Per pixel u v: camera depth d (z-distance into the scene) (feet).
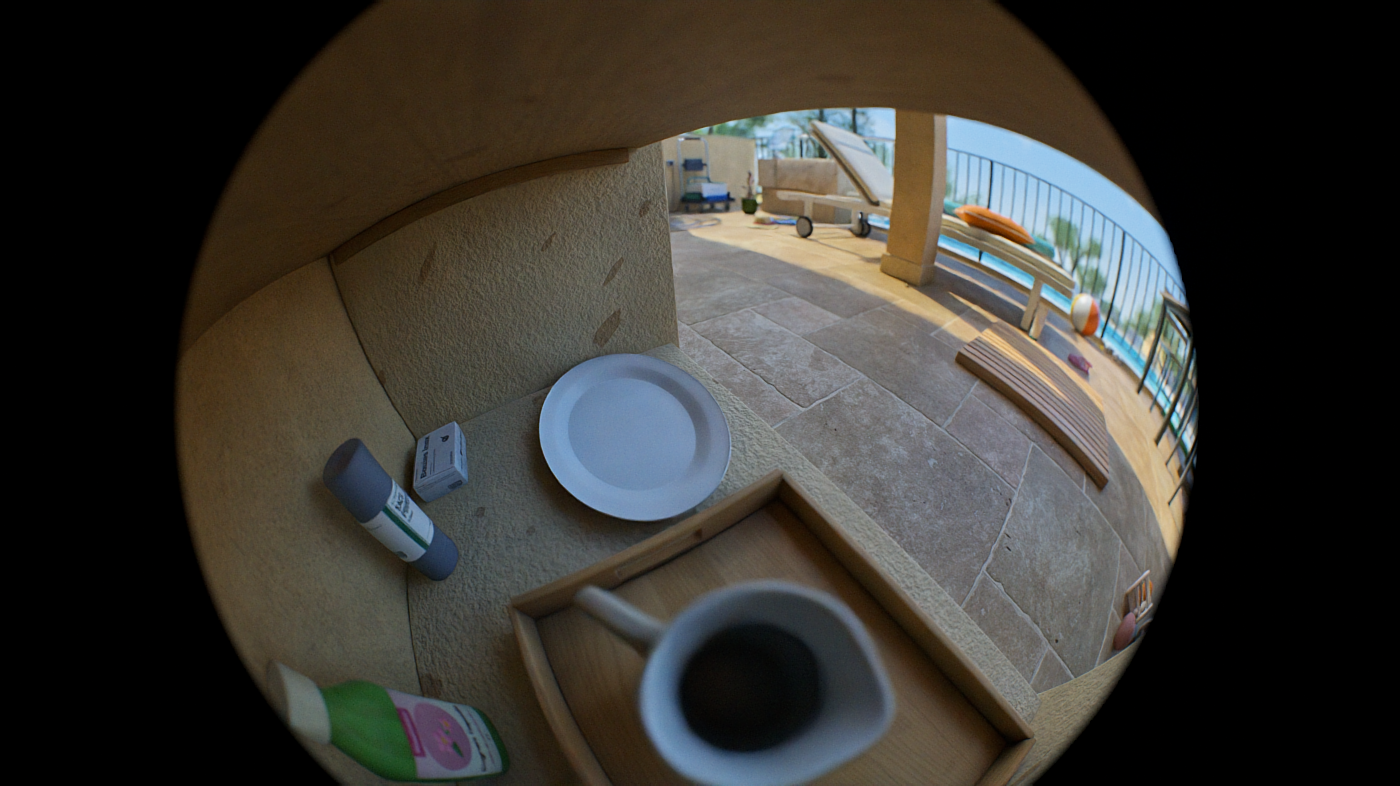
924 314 2.893
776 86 0.386
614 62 0.262
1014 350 2.108
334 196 0.246
